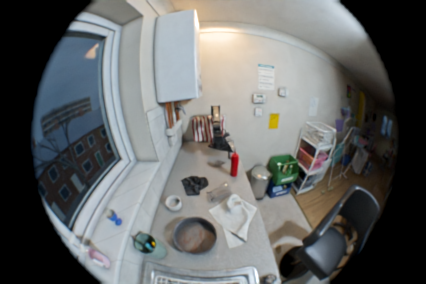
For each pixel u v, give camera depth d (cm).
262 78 112.6
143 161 67.6
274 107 127.2
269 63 105.0
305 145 153.8
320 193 129.1
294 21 48.8
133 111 54.1
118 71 42.9
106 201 32.1
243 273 21.7
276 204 137.4
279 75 110.7
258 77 112.2
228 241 38.3
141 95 51.0
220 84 114.9
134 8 18.8
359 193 26.4
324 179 154.0
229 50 99.1
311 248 31.9
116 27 24.9
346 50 38.1
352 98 115.6
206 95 119.2
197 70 68.0
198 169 90.3
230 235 41.2
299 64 102.7
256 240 36.8
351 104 121.9
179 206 55.4
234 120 132.3
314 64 99.8
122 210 31.9
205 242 38.1
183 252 32.3
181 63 60.5
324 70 101.5
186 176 82.7
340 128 131.2
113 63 36.9
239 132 138.7
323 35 45.2
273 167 146.8
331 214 36.2
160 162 71.2
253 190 148.6
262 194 146.9
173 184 74.5
